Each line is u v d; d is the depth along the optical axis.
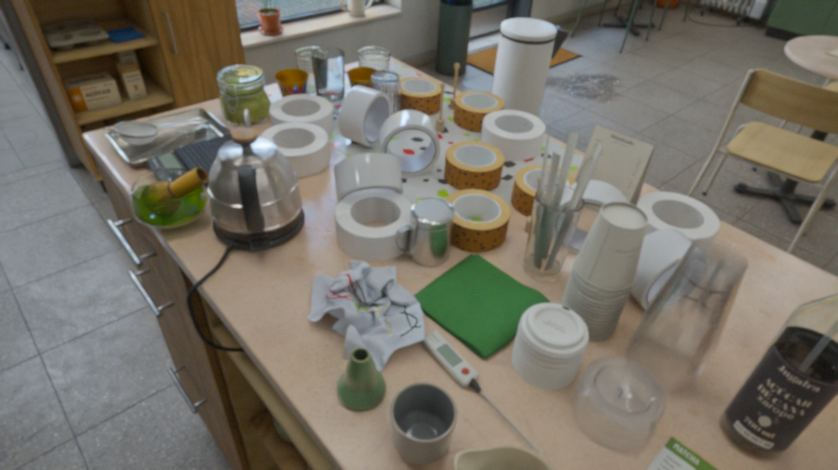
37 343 1.901
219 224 0.843
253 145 0.828
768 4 4.940
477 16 4.400
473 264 0.845
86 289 2.109
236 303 0.771
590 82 3.924
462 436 0.627
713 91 3.894
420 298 0.782
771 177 2.953
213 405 1.260
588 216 0.975
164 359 1.872
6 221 2.402
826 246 2.547
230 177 0.797
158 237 0.907
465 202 0.929
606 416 0.657
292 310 0.765
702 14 5.285
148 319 2.006
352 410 0.646
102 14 2.508
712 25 5.080
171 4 2.313
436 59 3.900
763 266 0.890
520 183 0.958
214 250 0.856
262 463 1.326
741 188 2.850
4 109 3.180
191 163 0.994
